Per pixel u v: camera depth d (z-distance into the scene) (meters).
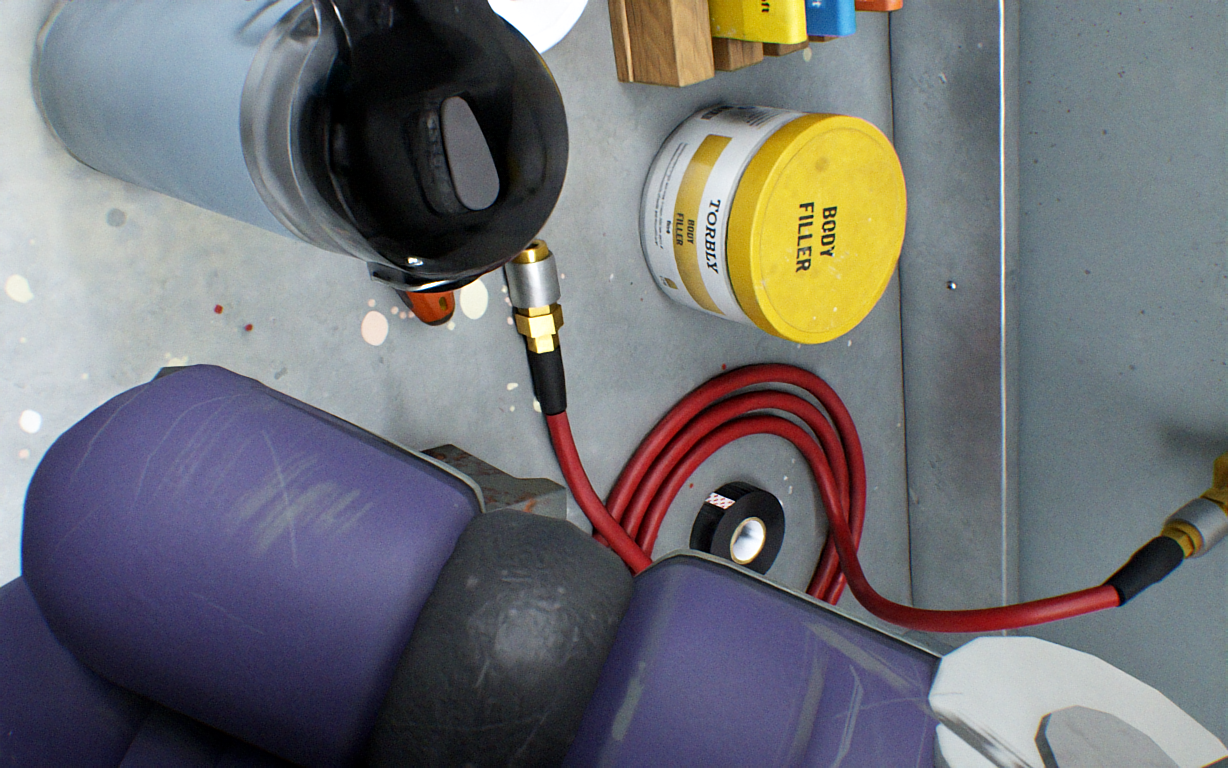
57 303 0.540
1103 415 0.837
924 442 0.930
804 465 0.879
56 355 0.545
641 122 0.714
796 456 0.871
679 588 0.053
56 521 0.051
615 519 0.761
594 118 0.693
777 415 0.848
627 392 0.758
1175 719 0.056
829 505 0.871
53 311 0.540
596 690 0.051
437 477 0.056
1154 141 0.742
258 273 0.593
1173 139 0.732
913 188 0.853
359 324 0.633
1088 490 0.869
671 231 0.710
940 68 0.802
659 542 0.807
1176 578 0.839
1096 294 0.809
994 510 0.901
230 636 0.050
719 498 0.819
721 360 0.802
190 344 0.581
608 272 0.726
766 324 0.692
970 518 0.921
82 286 0.545
